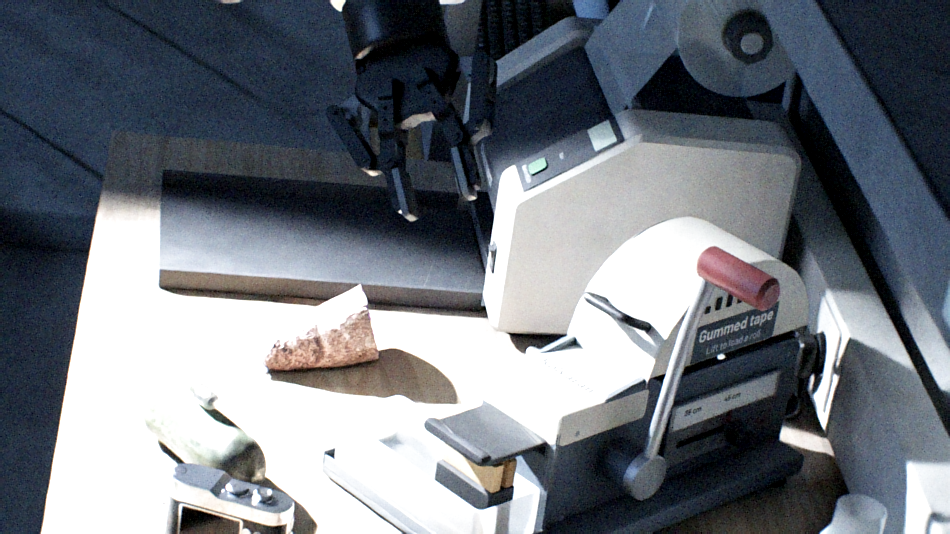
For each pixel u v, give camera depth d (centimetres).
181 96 417.1
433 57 172.3
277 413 201.3
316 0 410.8
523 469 185.3
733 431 194.4
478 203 240.9
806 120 249.3
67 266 421.6
